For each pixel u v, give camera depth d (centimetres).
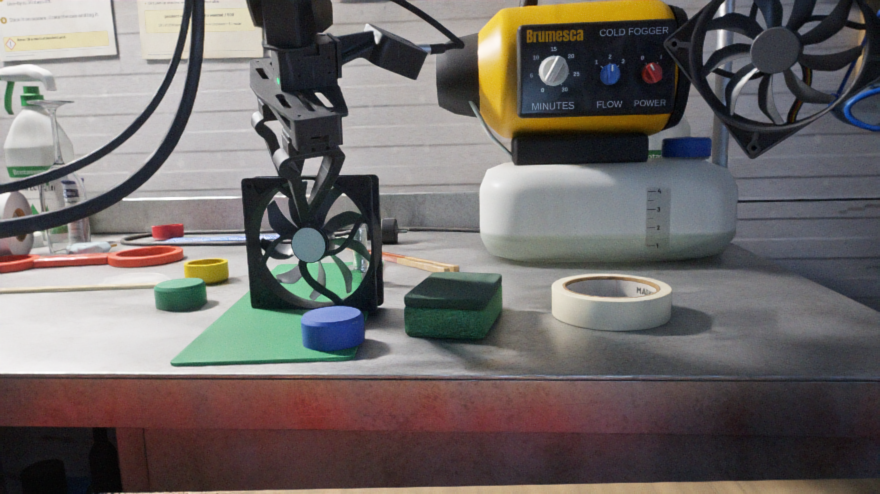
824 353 43.9
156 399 44.1
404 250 87.2
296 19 47.9
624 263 74.8
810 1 46.6
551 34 69.1
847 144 101.7
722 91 96.1
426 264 73.7
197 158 110.8
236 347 47.8
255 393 43.4
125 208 110.1
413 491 34.2
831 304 55.6
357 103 106.9
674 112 73.8
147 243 96.3
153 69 108.8
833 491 33.1
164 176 111.8
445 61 76.1
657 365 42.6
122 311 60.0
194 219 109.4
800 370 41.0
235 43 106.6
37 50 109.6
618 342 47.3
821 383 40.1
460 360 44.5
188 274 69.9
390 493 34.1
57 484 101.9
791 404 40.5
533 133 77.5
